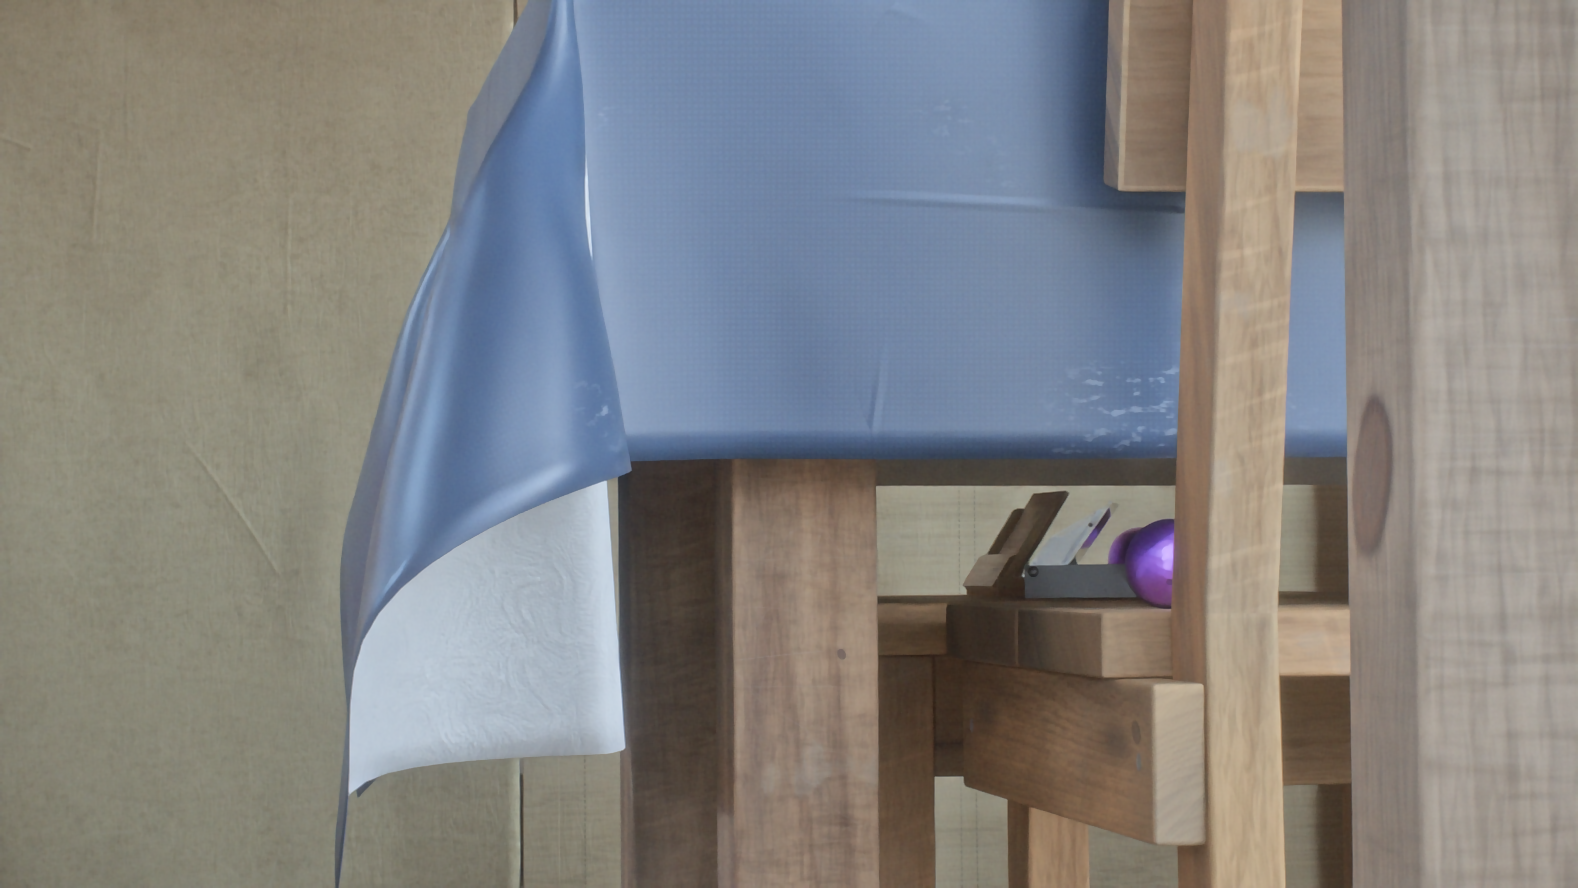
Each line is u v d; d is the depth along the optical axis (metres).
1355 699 0.711
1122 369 1.814
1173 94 1.732
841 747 1.874
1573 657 0.677
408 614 1.781
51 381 3.368
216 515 3.381
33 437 3.360
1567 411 0.678
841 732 1.874
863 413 1.809
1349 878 2.318
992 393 1.810
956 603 2.145
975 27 1.804
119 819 3.336
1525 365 0.677
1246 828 1.700
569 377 1.688
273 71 3.399
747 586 1.870
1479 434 0.676
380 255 3.402
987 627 2.040
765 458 1.814
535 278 1.701
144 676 3.360
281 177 3.400
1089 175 1.811
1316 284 1.825
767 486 1.872
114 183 3.386
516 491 1.655
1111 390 1.814
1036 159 1.808
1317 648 1.784
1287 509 3.494
